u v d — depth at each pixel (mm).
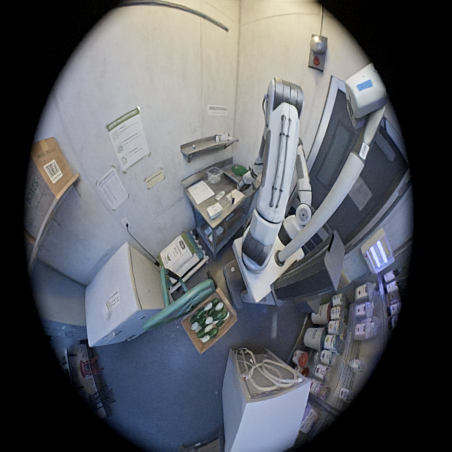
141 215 771
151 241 1026
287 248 381
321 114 238
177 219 1228
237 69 496
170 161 762
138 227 791
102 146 219
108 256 533
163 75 264
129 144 395
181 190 1047
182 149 777
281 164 167
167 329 835
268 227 231
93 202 285
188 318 633
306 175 362
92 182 237
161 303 739
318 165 501
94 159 198
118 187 461
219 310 665
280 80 80
